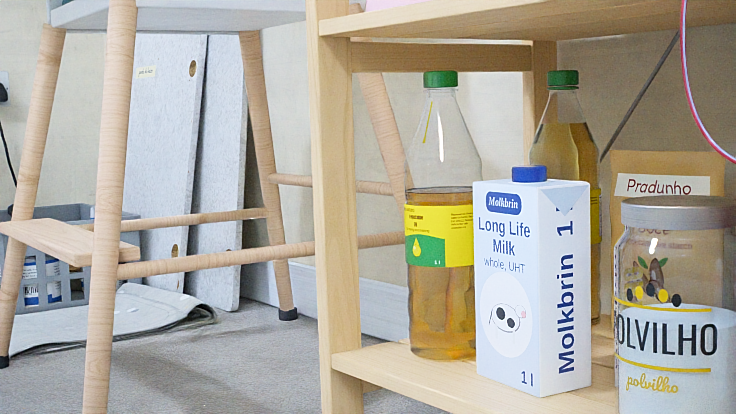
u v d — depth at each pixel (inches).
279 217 63.09
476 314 34.15
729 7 30.21
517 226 31.65
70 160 94.03
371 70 38.48
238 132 68.11
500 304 32.84
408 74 55.01
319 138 37.22
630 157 37.06
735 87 37.73
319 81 36.97
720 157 34.10
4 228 52.22
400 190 48.57
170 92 75.61
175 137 74.16
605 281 44.20
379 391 48.49
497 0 28.48
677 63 39.88
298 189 66.36
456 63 41.10
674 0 27.55
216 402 47.55
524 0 27.56
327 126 37.31
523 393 32.00
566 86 40.03
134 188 80.31
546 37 41.66
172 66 75.68
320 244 37.85
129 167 81.60
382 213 58.36
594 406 30.36
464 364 35.85
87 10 46.09
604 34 40.91
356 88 59.46
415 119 54.85
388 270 58.37
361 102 59.15
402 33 36.71
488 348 33.67
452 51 40.92
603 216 43.96
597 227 40.20
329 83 37.24
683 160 35.25
